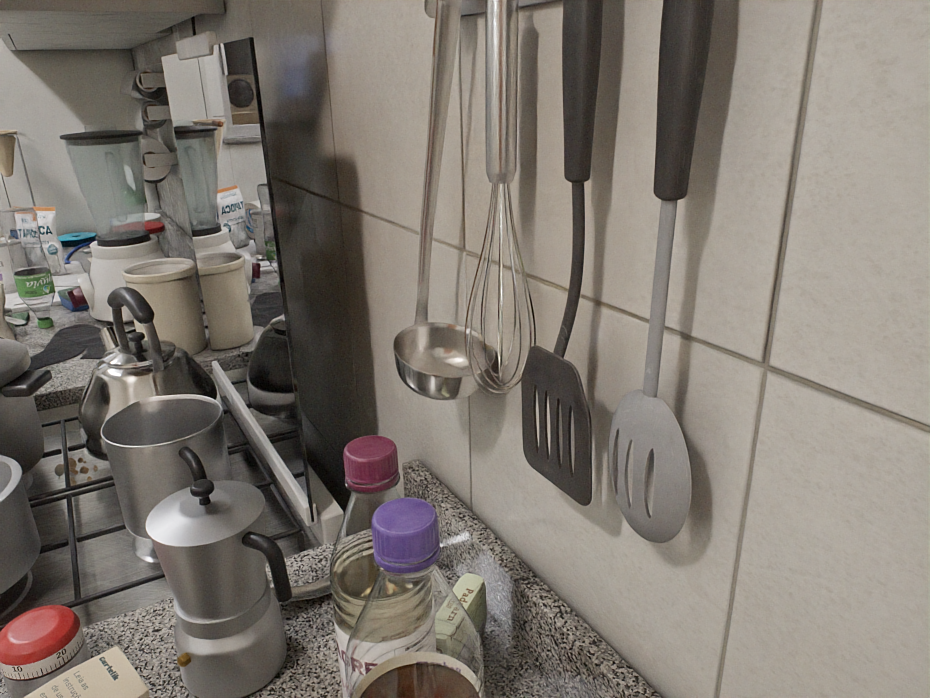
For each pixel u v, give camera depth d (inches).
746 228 13.58
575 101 15.38
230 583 21.19
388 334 31.25
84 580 31.53
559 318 19.63
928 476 11.50
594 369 18.72
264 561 22.56
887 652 12.83
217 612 21.46
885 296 11.50
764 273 13.43
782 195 12.75
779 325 13.38
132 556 33.02
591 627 21.56
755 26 12.52
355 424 38.34
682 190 13.46
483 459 25.58
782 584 14.64
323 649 24.47
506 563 24.23
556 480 19.00
